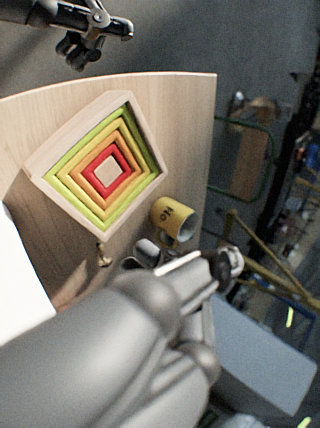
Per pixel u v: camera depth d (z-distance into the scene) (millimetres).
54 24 65
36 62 625
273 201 3251
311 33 2846
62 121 248
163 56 1043
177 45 1058
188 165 516
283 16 1724
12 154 219
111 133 262
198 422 1482
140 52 932
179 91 370
